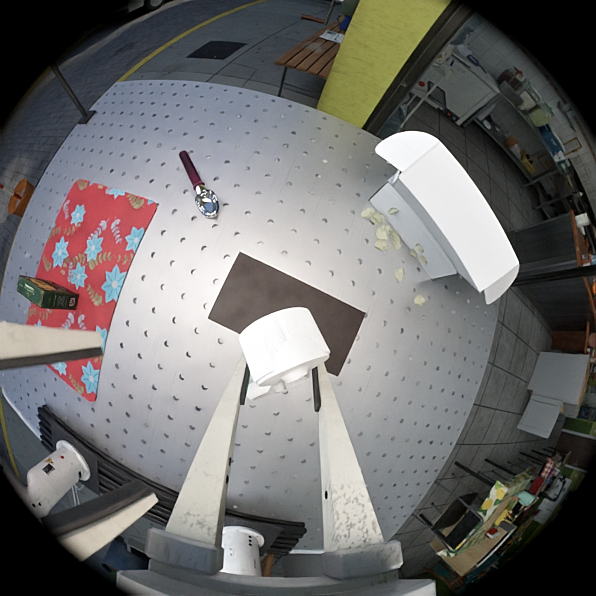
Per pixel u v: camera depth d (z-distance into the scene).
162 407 0.419
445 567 1.240
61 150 0.382
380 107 0.683
